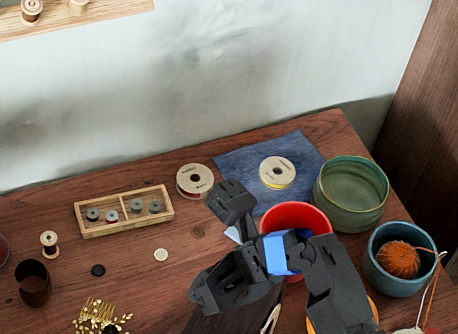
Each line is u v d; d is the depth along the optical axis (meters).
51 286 1.100
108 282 1.142
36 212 1.203
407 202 1.516
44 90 1.089
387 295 1.181
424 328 1.151
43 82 1.076
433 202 1.428
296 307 1.151
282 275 0.884
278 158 1.307
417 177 1.459
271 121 1.388
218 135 1.354
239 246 0.878
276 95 1.332
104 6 0.960
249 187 1.279
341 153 1.349
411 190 1.491
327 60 1.312
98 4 0.958
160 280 1.154
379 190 1.262
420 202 1.471
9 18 0.922
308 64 1.299
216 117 1.310
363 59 1.354
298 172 1.310
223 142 1.334
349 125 1.393
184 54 1.153
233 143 1.336
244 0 1.114
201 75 1.207
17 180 1.221
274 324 1.075
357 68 1.368
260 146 1.336
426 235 1.175
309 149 1.342
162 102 1.220
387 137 1.525
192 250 1.193
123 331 1.095
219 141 1.335
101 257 1.167
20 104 1.091
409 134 1.447
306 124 1.382
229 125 1.344
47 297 1.094
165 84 1.189
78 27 1.024
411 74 1.389
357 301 0.798
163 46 1.121
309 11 1.192
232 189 0.883
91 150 1.240
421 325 1.154
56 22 0.938
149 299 1.132
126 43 1.085
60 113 1.141
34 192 1.226
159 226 1.213
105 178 1.259
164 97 1.212
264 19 1.164
